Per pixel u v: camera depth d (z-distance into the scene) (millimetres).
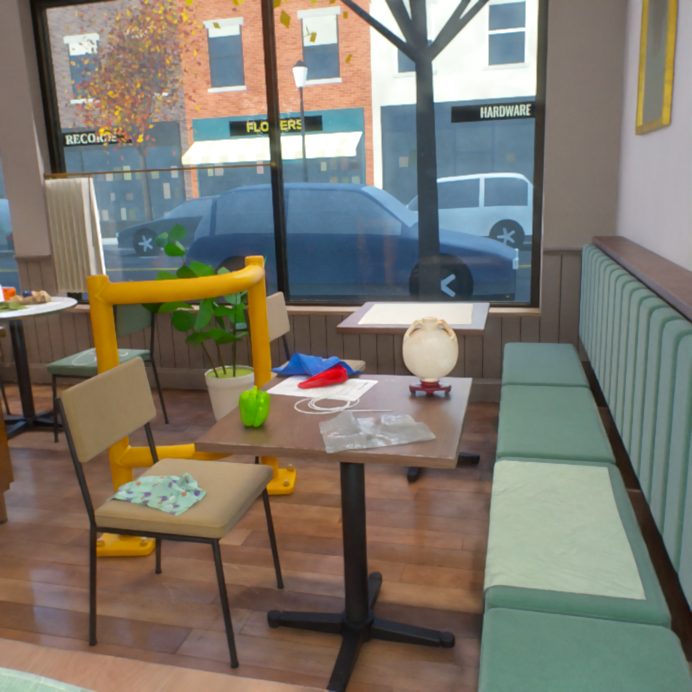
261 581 2372
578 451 2241
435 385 1958
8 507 3020
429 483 3100
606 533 1715
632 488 2368
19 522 2875
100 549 2570
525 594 1476
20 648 920
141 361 2251
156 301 2441
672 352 1519
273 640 2058
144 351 3935
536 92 3926
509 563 1597
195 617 2184
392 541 2606
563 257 3940
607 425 2961
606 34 3624
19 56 4522
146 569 2476
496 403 4186
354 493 1917
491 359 4184
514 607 1456
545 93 3875
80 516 2909
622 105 3650
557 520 1790
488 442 3563
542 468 2118
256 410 1725
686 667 1253
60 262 4849
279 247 4492
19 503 3056
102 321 2447
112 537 2655
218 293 2509
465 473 3192
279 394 2025
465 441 3589
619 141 3726
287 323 3591
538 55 3838
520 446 2303
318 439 1649
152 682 846
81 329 4890
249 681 842
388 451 1557
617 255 2695
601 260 2878
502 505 1886
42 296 4008
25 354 3967
